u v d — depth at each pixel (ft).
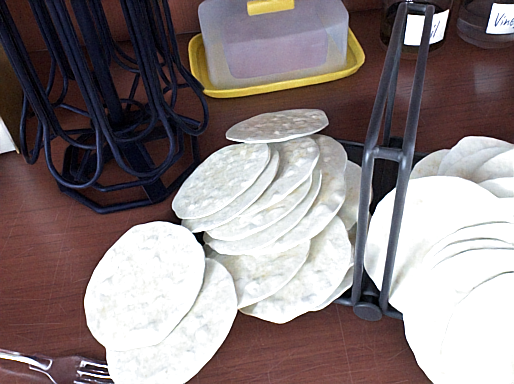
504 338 0.863
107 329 1.013
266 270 0.982
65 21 0.914
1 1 0.931
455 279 0.906
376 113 0.790
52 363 0.959
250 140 1.253
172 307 0.986
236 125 1.418
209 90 1.539
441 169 1.136
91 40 1.130
